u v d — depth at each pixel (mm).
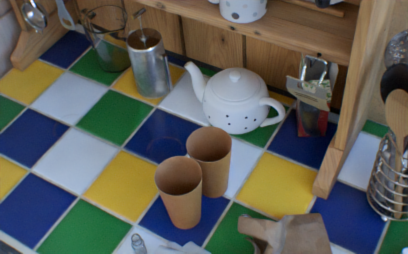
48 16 1194
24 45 1268
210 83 1064
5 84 1261
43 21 1178
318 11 906
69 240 959
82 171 1064
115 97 1202
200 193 894
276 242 854
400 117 806
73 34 1372
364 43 763
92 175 1055
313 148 1059
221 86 1033
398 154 837
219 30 1139
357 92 850
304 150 1057
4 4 1261
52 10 1316
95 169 1065
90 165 1073
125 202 1005
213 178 936
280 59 1101
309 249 908
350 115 881
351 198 973
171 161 909
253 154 1060
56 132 1142
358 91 856
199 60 1248
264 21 898
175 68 1253
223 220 963
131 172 1053
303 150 1057
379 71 1000
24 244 962
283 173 1023
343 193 981
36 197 1029
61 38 1365
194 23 1166
